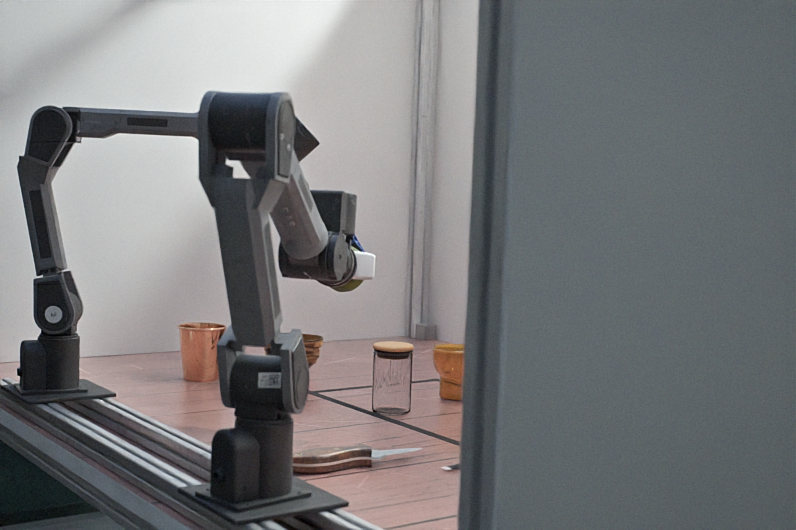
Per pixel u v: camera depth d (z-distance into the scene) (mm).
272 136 1084
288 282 2542
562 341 819
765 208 946
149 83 2309
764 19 924
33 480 3454
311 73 2531
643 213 858
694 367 909
